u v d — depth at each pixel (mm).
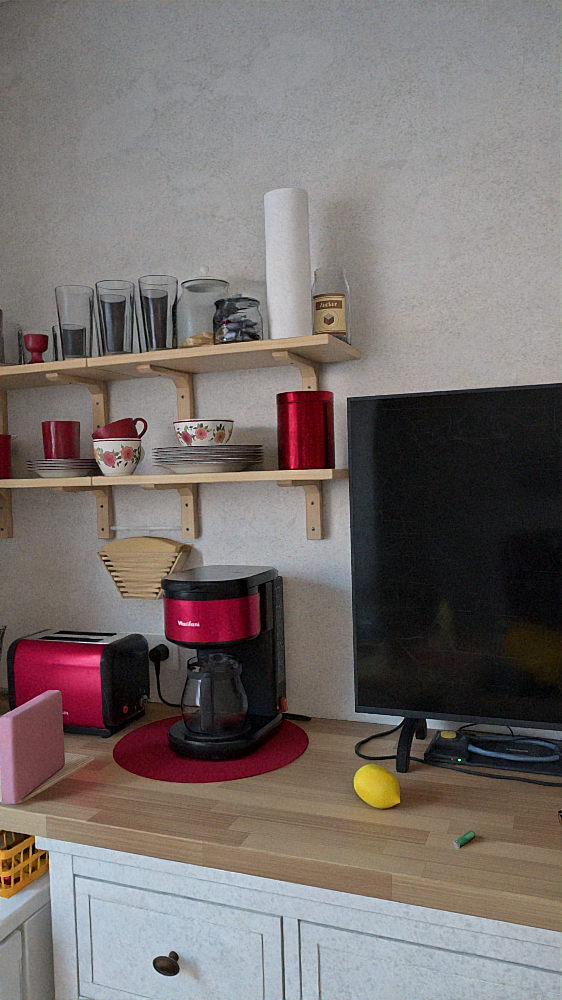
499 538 1278
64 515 1786
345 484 1528
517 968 913
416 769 1285
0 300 1822
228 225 1592
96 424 1715
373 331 1490
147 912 1106
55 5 1721
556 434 1236
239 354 1390
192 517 1637
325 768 1301
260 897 1037
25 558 1835
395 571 1347
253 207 1570
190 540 1666
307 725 1525
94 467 1748
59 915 1166
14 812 1177
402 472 1333
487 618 1292
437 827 1075
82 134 1713
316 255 1525
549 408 1238
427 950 953
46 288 1771
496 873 949
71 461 1592
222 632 1322
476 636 1301
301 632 1580
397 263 1466
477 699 1306
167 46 1623
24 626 1847
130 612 1733
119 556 1679
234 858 1039
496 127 1386
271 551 1596
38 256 1775
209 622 1318
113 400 1720
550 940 893
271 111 1544
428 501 1319
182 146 1622
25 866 1250
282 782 1248
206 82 1594
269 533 1595
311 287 1533
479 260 1410
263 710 1462
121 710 1494
